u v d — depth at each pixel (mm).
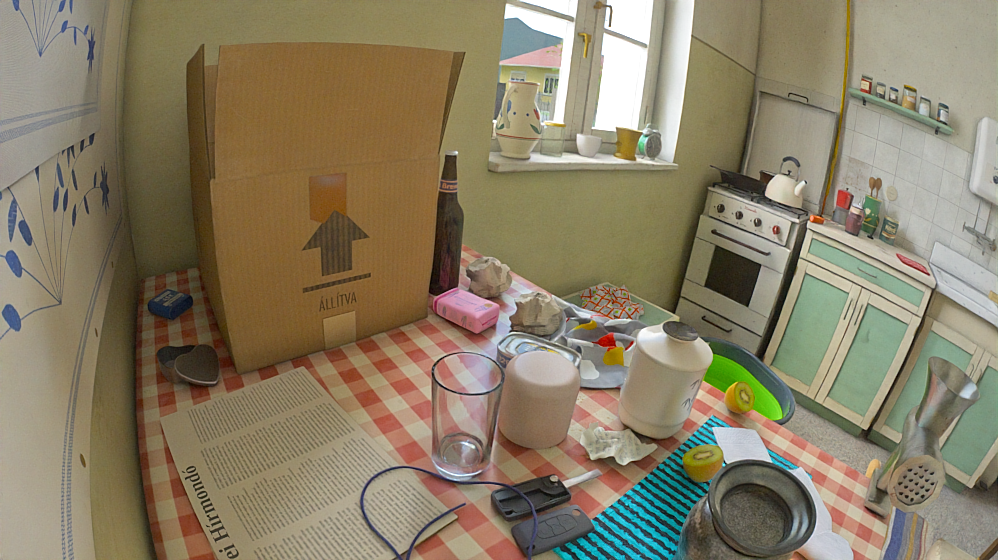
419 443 451
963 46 977
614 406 540
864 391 1468
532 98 1210
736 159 2260
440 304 688
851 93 1607
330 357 567
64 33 171
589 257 1645
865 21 1440
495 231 1298
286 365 535
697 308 2129
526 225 1370
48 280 190
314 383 507
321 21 756
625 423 491
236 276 455
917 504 243
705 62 1703
